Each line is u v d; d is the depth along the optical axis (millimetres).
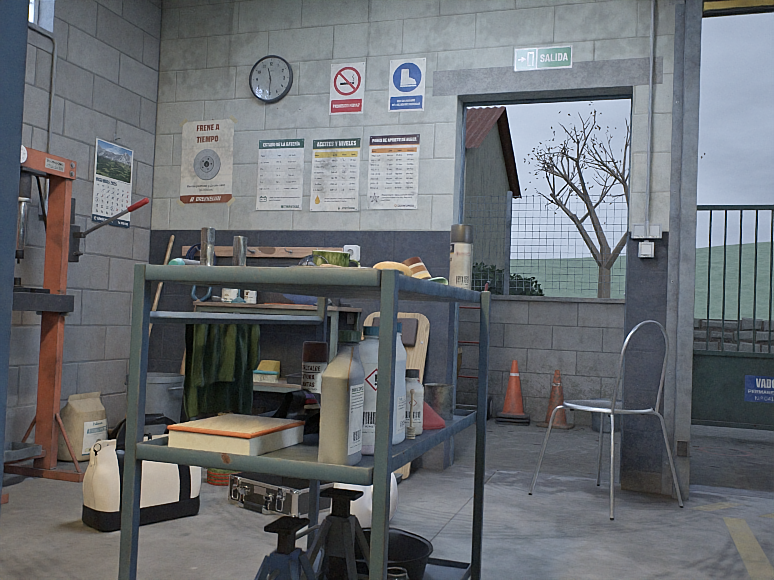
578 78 3929
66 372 4043
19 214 3347
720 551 2790
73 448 3869
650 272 3779
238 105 4552
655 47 3818
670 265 3745
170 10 4733
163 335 4646
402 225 4195
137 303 1402
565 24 3964
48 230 3573
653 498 3609
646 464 3745
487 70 4081
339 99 4343
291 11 4469
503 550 2694
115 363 4425
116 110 4369
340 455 1304
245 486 3161
